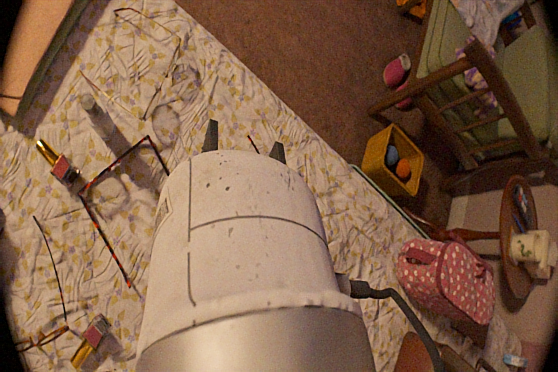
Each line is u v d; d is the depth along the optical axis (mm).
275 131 544
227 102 508
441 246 533
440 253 521
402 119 1472
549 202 1057
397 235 647
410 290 585
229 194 87
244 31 1139
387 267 627
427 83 1035
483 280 549
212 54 505
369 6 1456
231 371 51
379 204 634
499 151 1141
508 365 832
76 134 400
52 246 373
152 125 451
